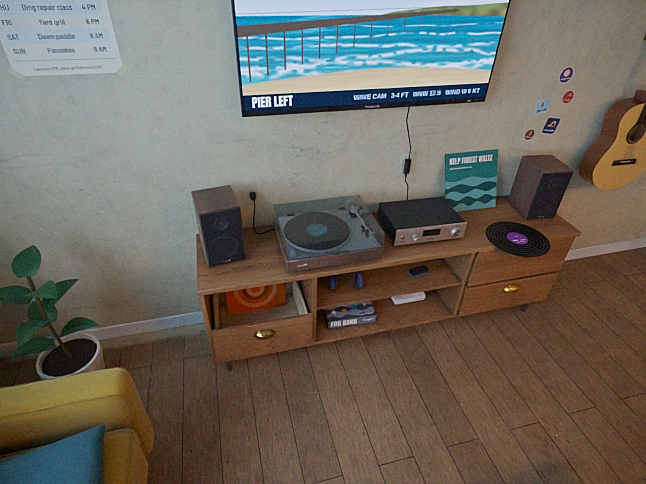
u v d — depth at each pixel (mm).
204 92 1627
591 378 2091
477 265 2011
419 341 2259
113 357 2122
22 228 1756
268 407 1915
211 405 1916
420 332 2312
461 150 2115
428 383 2043
